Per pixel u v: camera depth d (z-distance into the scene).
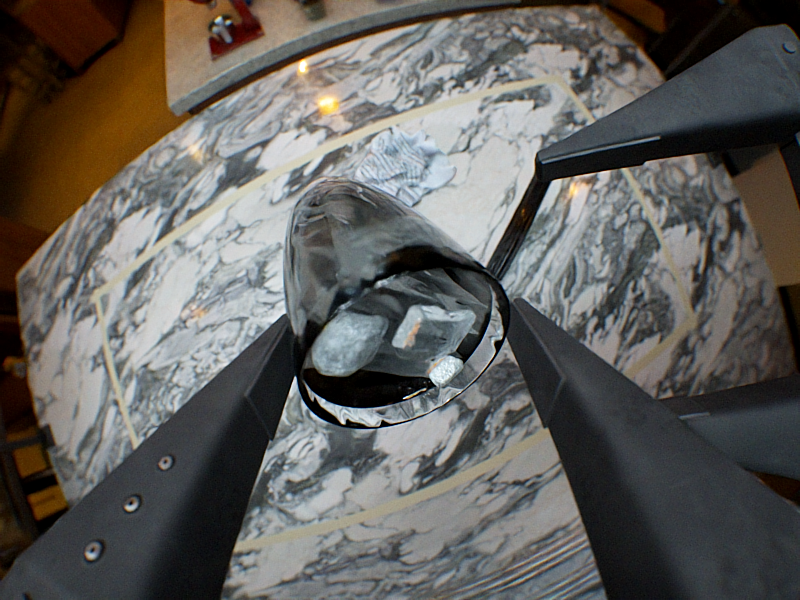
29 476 0.790
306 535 0.383
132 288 0.443
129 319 0.437
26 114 1.805
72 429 0.419
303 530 0.385
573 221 0.419
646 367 0.386
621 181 0.423
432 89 0.456
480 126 0.444
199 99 0.525
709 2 0.758
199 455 0.050
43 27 1.123
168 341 0.428
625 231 0.413
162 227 0.452
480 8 0.548
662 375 0.382
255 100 0.473
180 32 0.534
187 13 0.547
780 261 0.690
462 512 0.379
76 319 0.445
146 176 0.469
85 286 0.452
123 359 0.429
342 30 0.518
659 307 0.395
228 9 0.532
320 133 0.454
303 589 0.370
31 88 1.884
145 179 0.469
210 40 0.506
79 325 0.443
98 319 0.441
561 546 0.340
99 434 0.415
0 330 0.761
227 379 0.073
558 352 0.070
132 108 1.592
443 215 0.428
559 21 0.475
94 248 0.460
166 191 0.461
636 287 0.402
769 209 0.704
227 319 0.426
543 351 0.074
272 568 0.377
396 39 0.477
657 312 0.395
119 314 0.439
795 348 1.077
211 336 0.425
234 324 0.425
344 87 0.465
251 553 0.381
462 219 0.426
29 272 0.472
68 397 0.428
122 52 1.733
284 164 0.450
